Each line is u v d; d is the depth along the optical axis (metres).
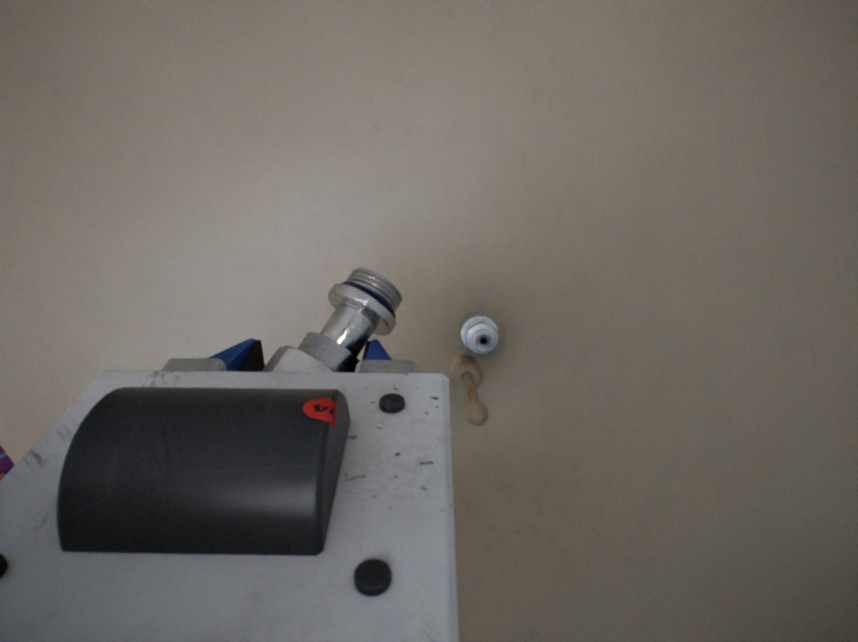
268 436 0.100
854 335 0.399
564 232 0.386
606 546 0.418
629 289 0.392
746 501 0.415
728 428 0.407
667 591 0.424
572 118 0.376
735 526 0.417
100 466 0.096
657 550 0.419
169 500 0.095
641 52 0.371
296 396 0.109
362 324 0.192
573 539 0.416
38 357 0.391
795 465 0.412
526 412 0.403
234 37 0.365
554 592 0.422
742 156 0.381
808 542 0.420
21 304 0.386
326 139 0.375
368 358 0.177
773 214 0.387
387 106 0.373
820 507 0.417
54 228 0.379
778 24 0.370
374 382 0.143
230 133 0.373
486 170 0.379
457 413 0.402
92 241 0.381
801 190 0.385
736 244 0.389
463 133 0.376
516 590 0.421
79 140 0.372
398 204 0.381
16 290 0.385
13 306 0.386
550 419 0.404
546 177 0.381
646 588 0.423
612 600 0.424
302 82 0.370
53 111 0.369
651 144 0.379
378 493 0.109
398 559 0.095
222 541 0.095
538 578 0.420
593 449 0.407
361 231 0.383
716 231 0.388
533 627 0.426
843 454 0.411
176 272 0.385
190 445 0.098
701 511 0.415
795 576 0.424
